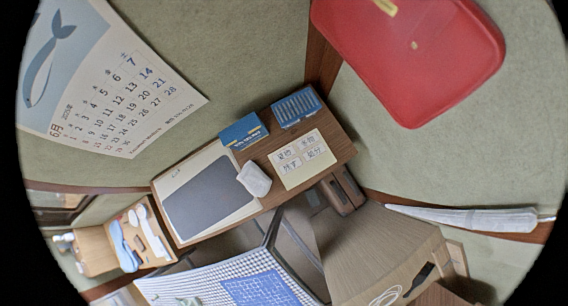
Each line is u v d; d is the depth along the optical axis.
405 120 0.205
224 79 0.366
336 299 0.289
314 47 0.462
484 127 0.145
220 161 0.563
